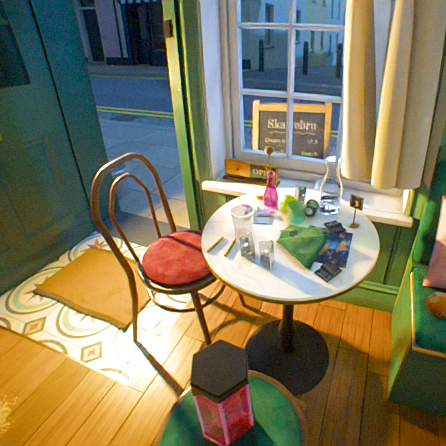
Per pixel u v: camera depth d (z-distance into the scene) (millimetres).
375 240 1003
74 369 1257
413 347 981
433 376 1043
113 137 3968
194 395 530
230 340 1439
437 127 1107
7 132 1489
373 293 1579
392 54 937
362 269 881
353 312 1608
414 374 1068
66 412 1112
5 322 1448
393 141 1078
